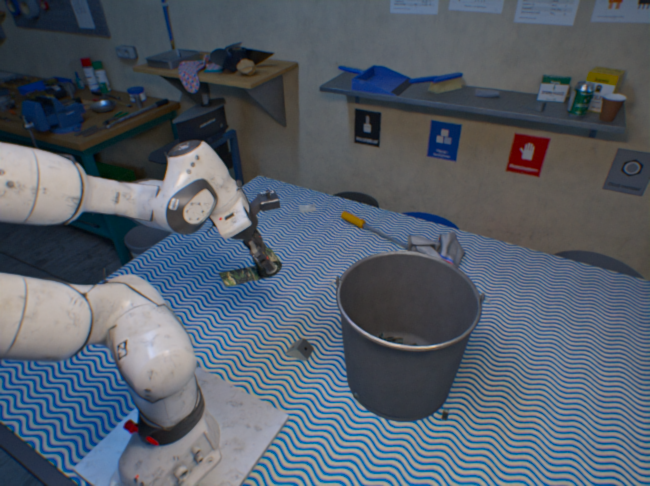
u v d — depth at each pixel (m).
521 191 2.065
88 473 0.869
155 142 3.106
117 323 0.678
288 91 2.368
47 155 0.628
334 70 2.179
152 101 2.784
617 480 0.849
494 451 0.901
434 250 1.346
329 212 1.662
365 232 1.549
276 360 1.101
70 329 0.588
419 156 2.213
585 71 1.695
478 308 0.846
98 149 2.383
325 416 0.973
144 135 3.121
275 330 1.183
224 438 0.922
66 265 2.893
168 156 0.818
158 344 0.637
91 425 0.968
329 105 2.297
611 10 1.562
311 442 0.925
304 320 1.211
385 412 0.947
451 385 0.953
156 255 1.467
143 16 2.555
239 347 1.138
